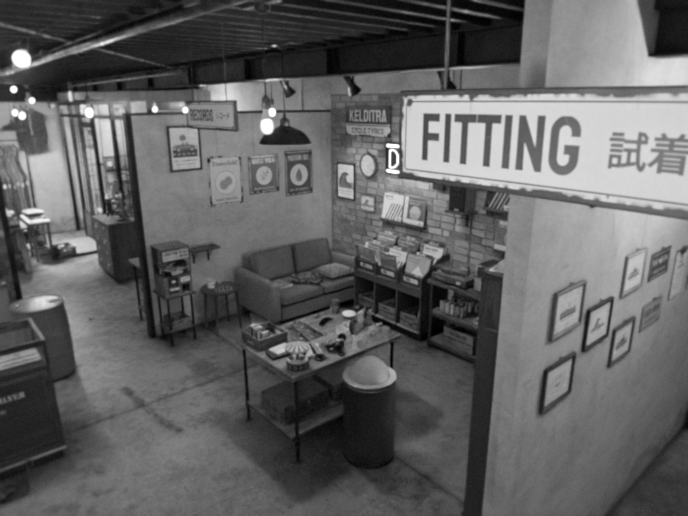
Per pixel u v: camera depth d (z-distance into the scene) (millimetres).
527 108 759
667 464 3694
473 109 830
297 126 6430
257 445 3939
